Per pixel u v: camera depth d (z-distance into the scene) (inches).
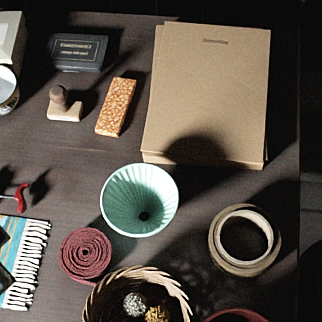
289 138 33.85
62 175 33.52
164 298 29.58
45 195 32.94
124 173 30.05
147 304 29.35
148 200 31.36
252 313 25.85
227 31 36.41
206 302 29.34
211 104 33.70
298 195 32.07
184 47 35.95
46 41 38.73
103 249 30.16
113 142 34.42
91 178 33.31
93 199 32.63
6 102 33.91
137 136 34.53
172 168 33.32
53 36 38.08
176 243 31.04
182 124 33.13
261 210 29.91
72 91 36.49
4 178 33.65
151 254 30.81
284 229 31.06
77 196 32.79
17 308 29.60
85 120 35.33
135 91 36.18
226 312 26.02
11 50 35.33
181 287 27.57
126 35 38.54
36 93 36.59
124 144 34.31
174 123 33.20
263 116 33.08
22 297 30.01
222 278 29.92
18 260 30.94
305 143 56.56
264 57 35.20
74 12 39.91
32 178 33.54
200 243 30.96
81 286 30.15
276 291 29.40
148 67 37.07
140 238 31.30
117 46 38.11
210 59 35.36
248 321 27.25
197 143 32.45
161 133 32.92
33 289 30.20
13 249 31.29
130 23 39.06
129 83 35.84
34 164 34.00
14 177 33.64
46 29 39.28
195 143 32.46
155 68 35.40
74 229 31.79
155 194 30.80
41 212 32.42
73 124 35.24
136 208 31.57
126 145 34.27
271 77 36.12
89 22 39.34
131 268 28.08
